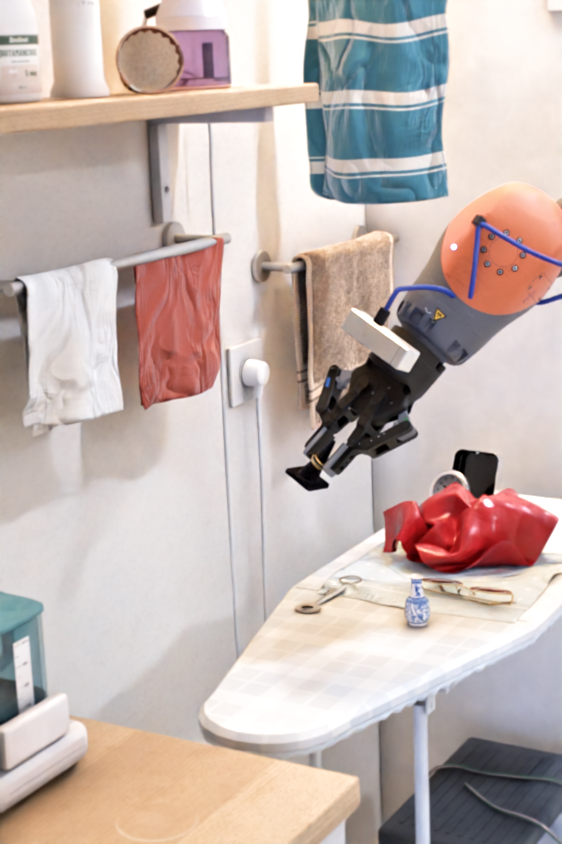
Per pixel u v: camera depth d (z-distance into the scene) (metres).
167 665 2.044
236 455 2.154
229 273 2.099
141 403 1.822
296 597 1.928
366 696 1.627
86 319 1.685
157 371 1.833
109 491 1.897
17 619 1.414
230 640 2.182
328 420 1.702
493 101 2.290
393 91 2.017
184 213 1.991
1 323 1.694
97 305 1.705
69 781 1.463
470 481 2.270
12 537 1.741
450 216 2.364
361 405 1.695
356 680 1.669
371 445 1.668
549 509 2.245
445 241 1.686
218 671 2.160
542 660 2.456
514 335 2.356
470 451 2.273
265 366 2.131
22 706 1.429
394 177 2.041
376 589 1.943
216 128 2.040
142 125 1.894
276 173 2.187
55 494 1.803
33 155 1.718
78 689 1.874
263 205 2.162
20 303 1.619
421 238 2.396
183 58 1.669
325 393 1.720
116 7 1.828
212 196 1.978
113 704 1.942
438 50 2.005
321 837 1.388
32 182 1.720
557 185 2.270
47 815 1.399
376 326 1.640
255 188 2.140
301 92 1.824
